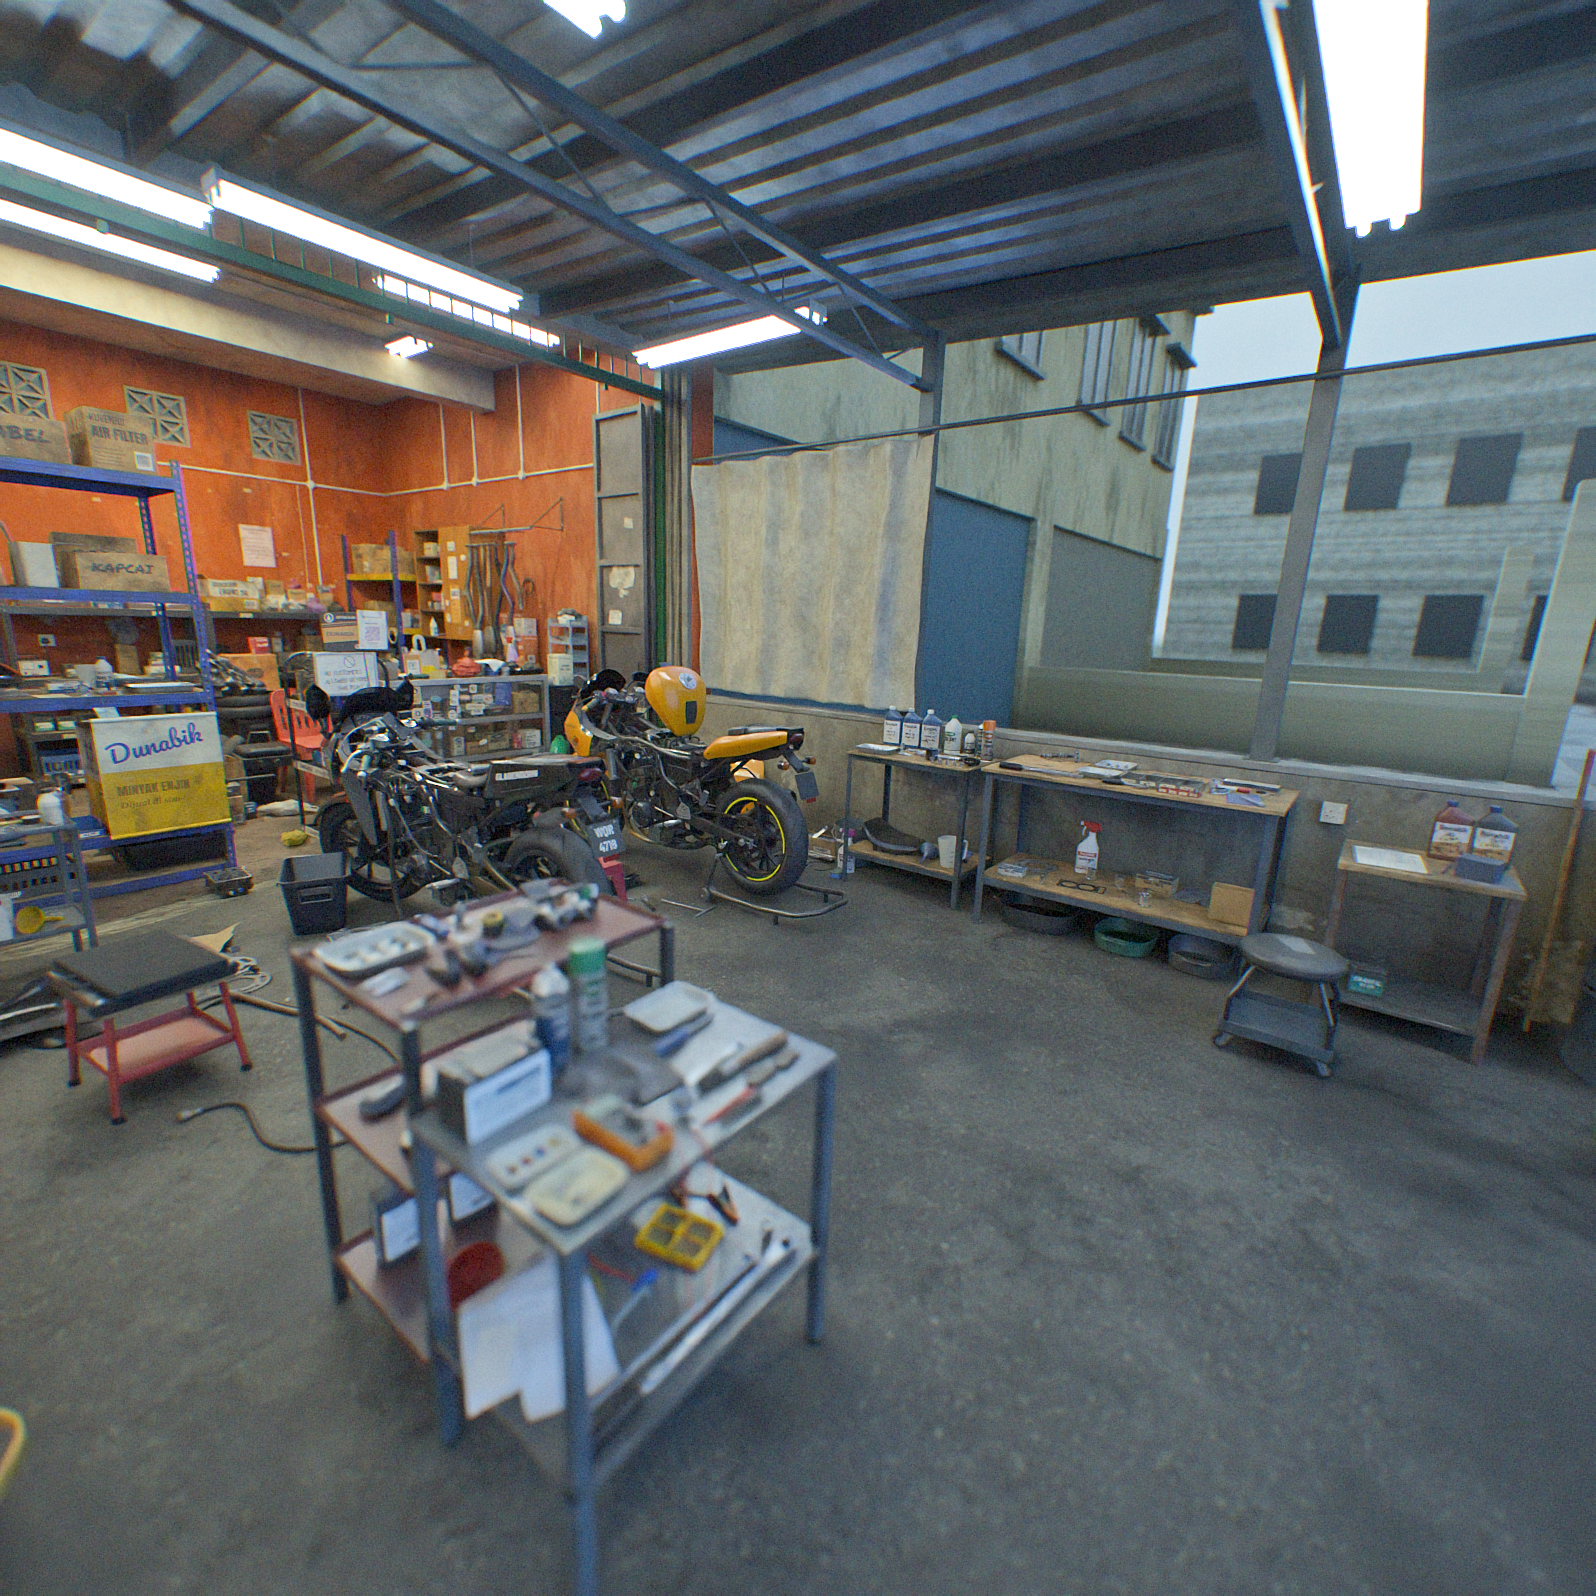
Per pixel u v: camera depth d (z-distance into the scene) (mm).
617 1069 1395
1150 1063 2694
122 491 4141
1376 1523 1325
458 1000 1331
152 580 3871
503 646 6720
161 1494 1311
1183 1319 1700
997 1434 1447
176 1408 1450
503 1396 1241
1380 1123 2406
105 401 6141
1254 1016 2876
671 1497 1327
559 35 2249
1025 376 9588
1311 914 3494
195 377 6550
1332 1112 2453
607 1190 1088
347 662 4587
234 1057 2562
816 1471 1374
